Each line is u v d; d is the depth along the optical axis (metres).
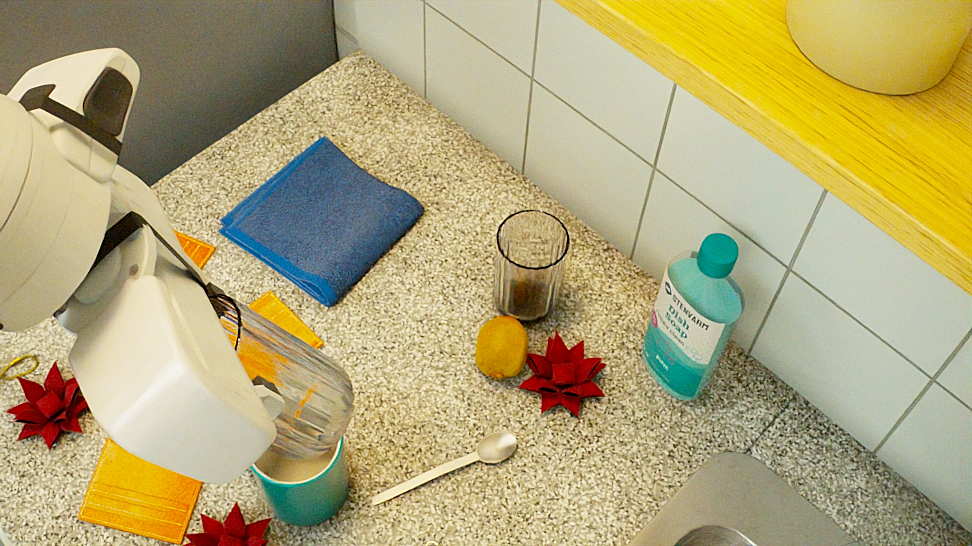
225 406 0.420
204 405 0.414
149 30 0.984
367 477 0.872
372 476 0.873
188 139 1.128
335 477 0.795
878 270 0.765
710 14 0.528
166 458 0.421
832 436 0.912
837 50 0.491
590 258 1.014
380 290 0.982
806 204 0.783
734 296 0.836
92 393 0.418
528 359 0.934
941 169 0.474
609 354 0.952
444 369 0.936
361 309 0.969
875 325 0.804
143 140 1.073
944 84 0.508
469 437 0.898
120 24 0.950
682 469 0.889
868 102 0.497
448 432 0.900
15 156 0.373
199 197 1.037
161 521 0.835
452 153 1.083
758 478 0.884
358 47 1.170
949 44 0.475
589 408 0.919
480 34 0.974
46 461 0.864
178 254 0.501
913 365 0.796
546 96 0.956
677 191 0.895
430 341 0.952
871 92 0.501
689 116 0.825
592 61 0.875
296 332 0.947
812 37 0.501
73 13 0.898
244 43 1.101
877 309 0.791
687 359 0.867
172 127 1.096
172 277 0.486
